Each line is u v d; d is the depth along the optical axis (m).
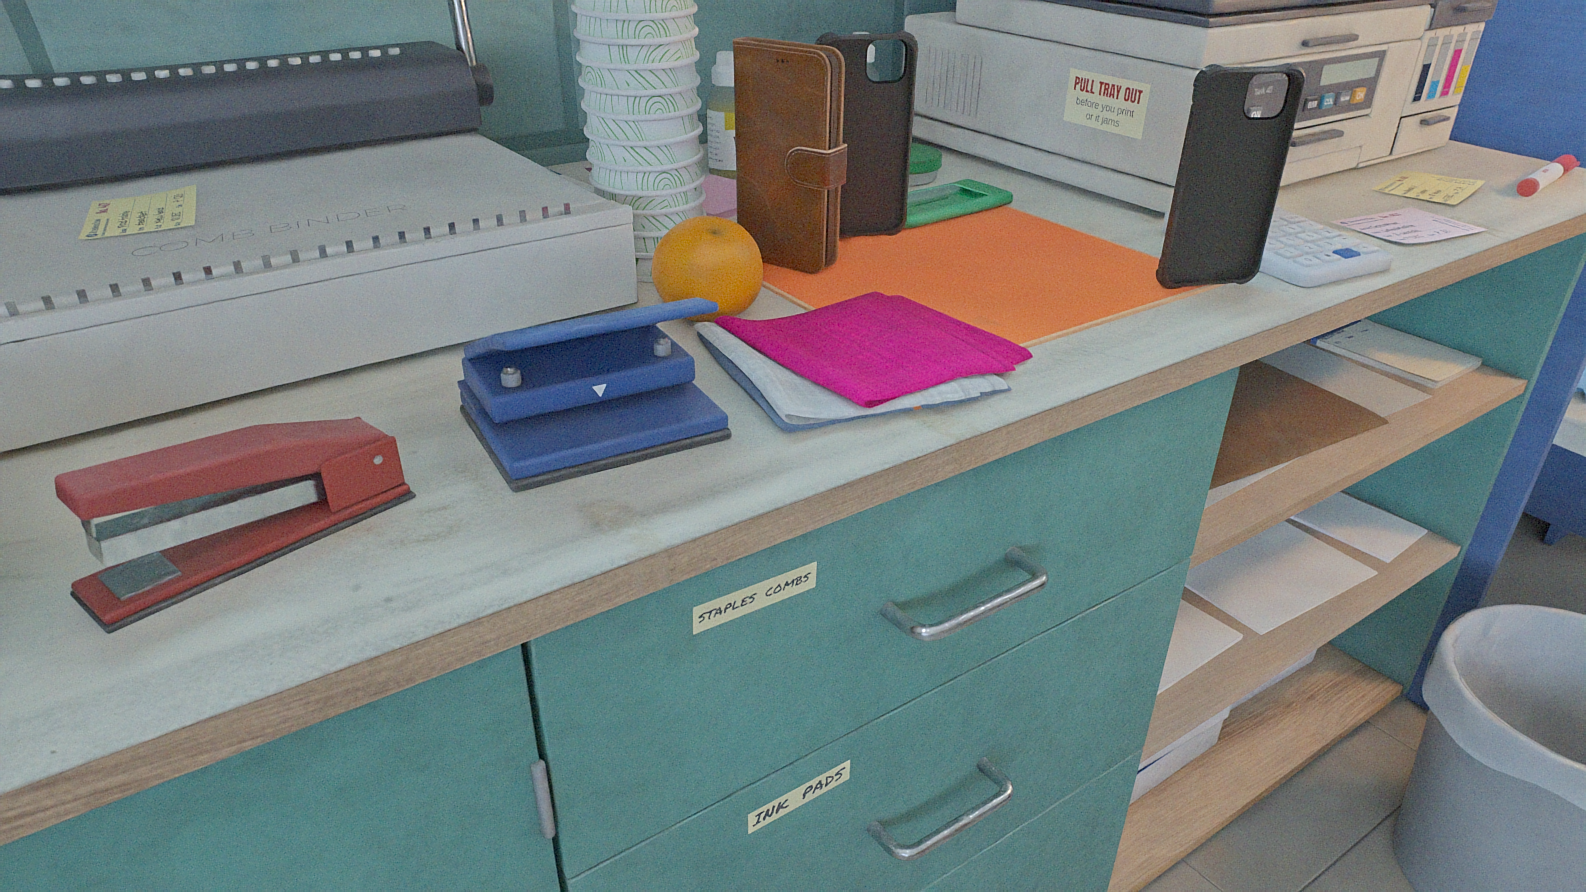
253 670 0.398
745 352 0.607
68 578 0.443
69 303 0.532
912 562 0.612
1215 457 0.772
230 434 0.449
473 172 0.736
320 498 0.476
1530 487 1.297
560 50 0.982
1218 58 0.834
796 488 0.516
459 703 0.462
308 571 0.451
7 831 0.352
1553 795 1.037
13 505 0.490
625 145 0.699
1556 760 1.014
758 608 0.550
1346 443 1.037
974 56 1.006
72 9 0.760
